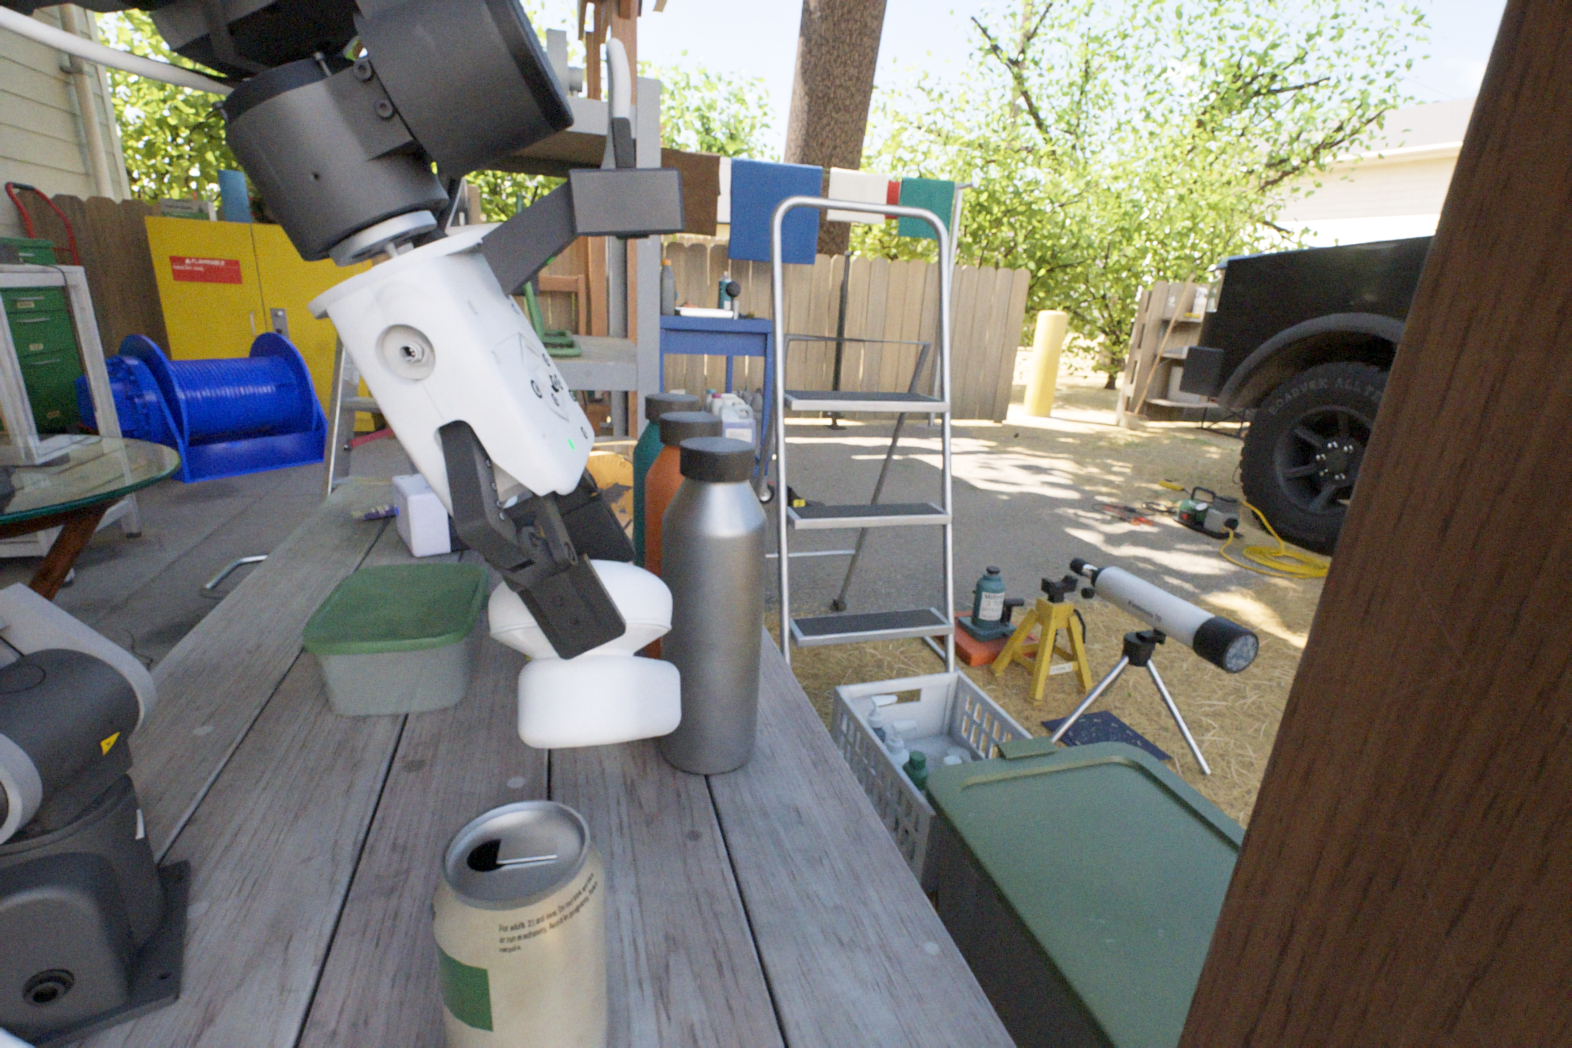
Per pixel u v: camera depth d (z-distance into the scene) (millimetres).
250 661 636
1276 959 230
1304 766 219
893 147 7184
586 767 527
